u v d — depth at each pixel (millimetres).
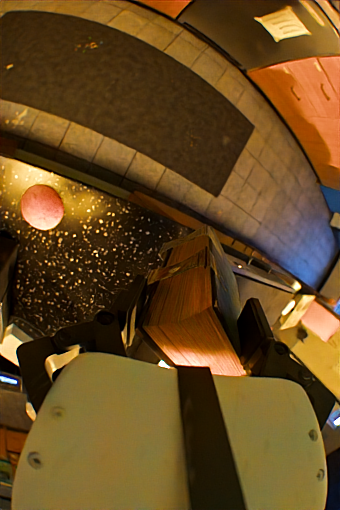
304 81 608
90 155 870
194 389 52
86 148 843
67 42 456
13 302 297
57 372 408
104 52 585
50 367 64
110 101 763
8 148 515
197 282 131
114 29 507
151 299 136
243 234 1586
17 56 360
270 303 496
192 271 151
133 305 97
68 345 70
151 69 737
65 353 69
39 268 298
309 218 1974
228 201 1366
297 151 1426
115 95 755
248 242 1659
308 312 942
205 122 1017
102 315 89
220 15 398
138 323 113
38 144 716
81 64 580
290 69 584
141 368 58
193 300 115
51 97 617
